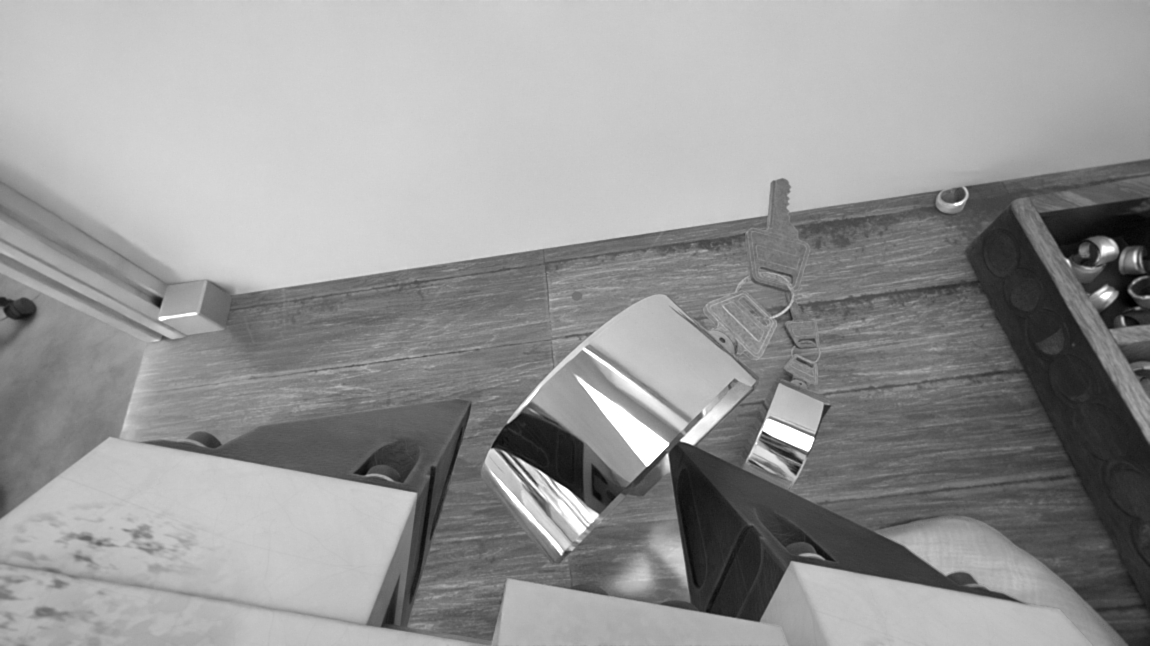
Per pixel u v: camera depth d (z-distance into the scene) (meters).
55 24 0.274
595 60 0.320
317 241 0.455
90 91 0.310
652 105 0.354
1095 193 0.374
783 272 0.203
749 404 0.405
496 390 0.438
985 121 0.394
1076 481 0.354
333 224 0.436
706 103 0.356
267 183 0.388
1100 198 0.372
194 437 0.080
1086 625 0.294
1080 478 0.354
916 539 0.334
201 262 0.467
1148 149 0.439
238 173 0.377
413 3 0.280
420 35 0.296
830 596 0.073
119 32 0.281
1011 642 0.072
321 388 0.461
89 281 0.417
